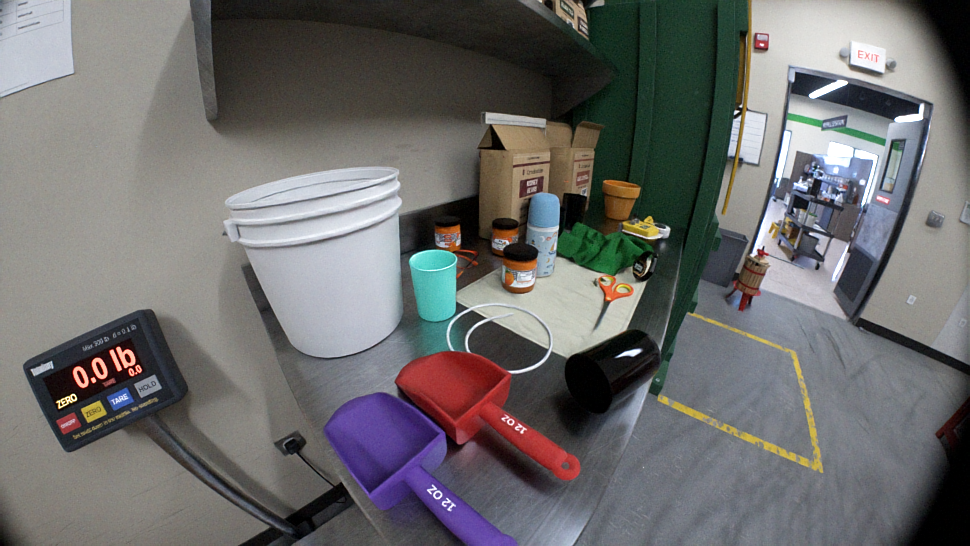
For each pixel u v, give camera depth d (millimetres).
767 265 1431
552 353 360
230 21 278
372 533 623
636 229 722
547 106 1007
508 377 266
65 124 153
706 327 1525
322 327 329
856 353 890
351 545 581
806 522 357
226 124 342
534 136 720
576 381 300
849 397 676
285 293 299
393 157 604
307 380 320
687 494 674
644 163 895
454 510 158
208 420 424
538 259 528
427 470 211
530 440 209
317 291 302
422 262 453
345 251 299
